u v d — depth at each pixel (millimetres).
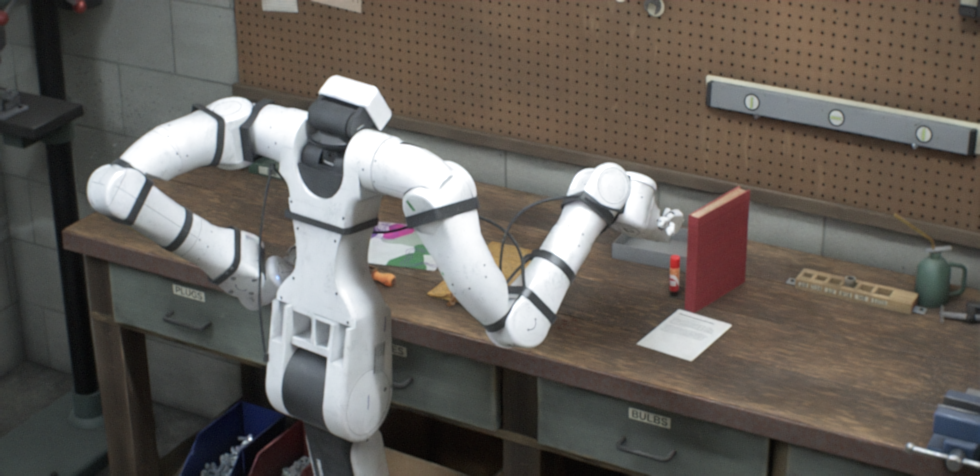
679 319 3564
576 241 3137
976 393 3129
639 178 3212
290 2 4299
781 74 3718
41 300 5197
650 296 3664
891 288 3632
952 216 3638
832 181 3749
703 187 3902
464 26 4073
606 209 3160
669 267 3780
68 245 3996
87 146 4860
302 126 3151
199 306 3886
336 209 3114
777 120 3762
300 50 4339
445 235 3001
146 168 3094
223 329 3875
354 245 3168
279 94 4411
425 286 3714
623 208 3183
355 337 3164
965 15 3417
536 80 4030
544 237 3932
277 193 4170
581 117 4006
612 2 3857
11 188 5084
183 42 4543
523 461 3611
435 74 4164
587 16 3902
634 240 3905
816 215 3816
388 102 4263
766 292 3675
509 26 4013
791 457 3255
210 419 5012
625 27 3864
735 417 3256
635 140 3957
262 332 3265
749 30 3717
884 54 3584
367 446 3334
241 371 4728
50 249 5094
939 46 3517
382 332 3229
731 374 3359
